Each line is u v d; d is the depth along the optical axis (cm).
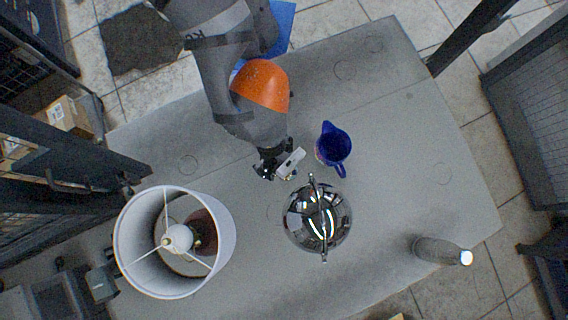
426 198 96.2
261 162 82.9
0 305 86.7
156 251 72.5
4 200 44.4
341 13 210.5
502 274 184.0
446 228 94.8
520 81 182.4
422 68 103.1
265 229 94.1
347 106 100.4
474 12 71.6
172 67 202.5
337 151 97.7
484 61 207.4
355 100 100.8
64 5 211.0
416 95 101.5
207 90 59.7
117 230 54.5
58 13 192.4
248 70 62.4
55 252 91.6
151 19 208.8
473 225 95.0
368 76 102.2
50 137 46.0
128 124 98.6
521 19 215.2
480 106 201.7
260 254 93.0
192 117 99.2
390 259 93.1
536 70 165.5
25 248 82.9
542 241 171.8
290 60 102.6
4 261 82.2
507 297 181.5
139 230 65.2
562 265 154.3
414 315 179.9
